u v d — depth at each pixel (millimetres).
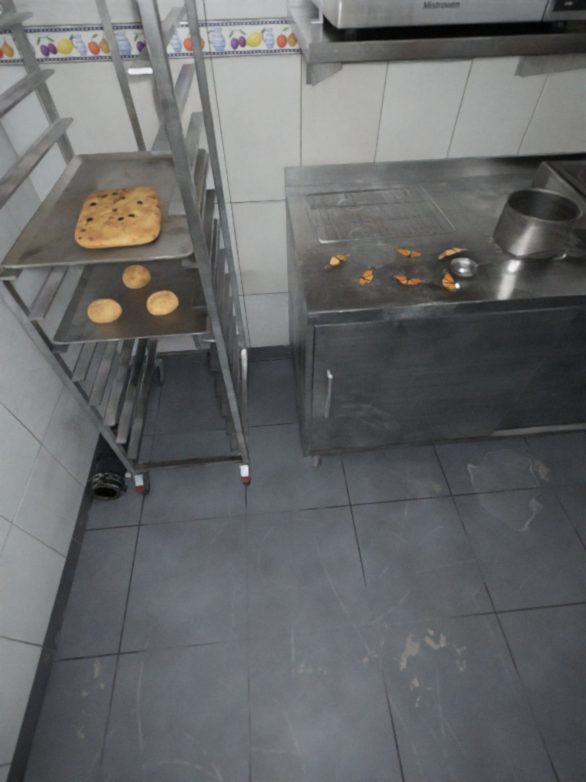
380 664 1200
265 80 1142
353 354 1090
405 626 1262
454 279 994
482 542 1428
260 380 1945
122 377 1357
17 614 1073
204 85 1069
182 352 1850
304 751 1077
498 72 1178
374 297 952
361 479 1595
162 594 1333
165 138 690
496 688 1158
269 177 1351
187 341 1902
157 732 1106
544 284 975
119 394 1308
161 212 967
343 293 963
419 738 1090
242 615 1289
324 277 1007
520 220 996
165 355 1843
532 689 1156
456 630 1253
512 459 1643
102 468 1506
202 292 942
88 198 971
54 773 1056
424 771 1048
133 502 1545
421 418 1377
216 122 1211
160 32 543
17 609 1074
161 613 1296
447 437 1498
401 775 1044
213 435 1741
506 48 743
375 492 1558
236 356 1569
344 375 1157
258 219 1462
